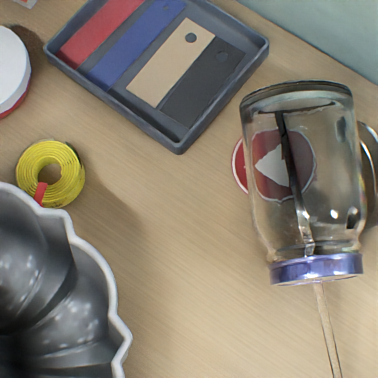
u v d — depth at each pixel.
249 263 0.711
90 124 0.762
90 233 0.729
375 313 0.689
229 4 0.791
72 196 0.733
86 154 0.753
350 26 0.704
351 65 0.760
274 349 0.686
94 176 0.746
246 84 0.763
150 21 0.784
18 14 0.805
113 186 0.741
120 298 0.709
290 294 0.700
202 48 0.771
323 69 0.762
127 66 0.771
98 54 0.780
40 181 0.748
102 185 0.742
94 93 0.762
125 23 0.789
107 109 0.765
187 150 0.747
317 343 0.685
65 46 0.782
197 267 0.713
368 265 0.702
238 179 0.731
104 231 0.729
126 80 0.770
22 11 0.806
